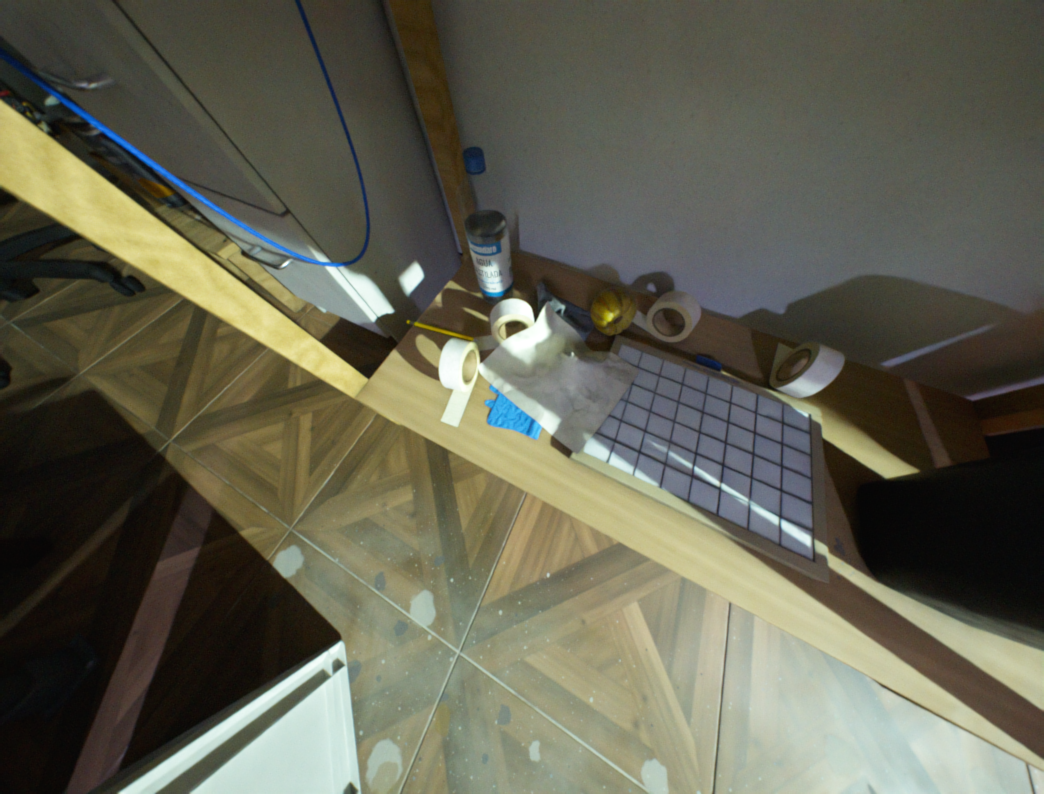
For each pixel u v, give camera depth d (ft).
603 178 1.534
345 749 1.299
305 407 2.183
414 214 1.954
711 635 1.503
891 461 1.346
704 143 1.230
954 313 1.324
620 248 1.839
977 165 0.960
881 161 1.048
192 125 0.983
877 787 1.249
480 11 1.207
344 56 1.255
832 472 1.327
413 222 1.972
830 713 1.359
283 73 1.095
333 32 1.190
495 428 1.459
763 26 0.927
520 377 1.593
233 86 0.991
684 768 1.285
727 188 1.324
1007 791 1.237
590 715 1.370
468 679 1.438
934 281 1.262
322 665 1.361
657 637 1.503
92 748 1.346
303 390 2.255
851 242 1.281
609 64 1.162
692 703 1.383
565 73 1.248
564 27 1.133
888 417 1.451
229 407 2.194
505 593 1.605
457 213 1.894
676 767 1.287
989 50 0.795
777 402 1.438
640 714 1.368
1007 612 0.781
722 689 1.407
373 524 1.785
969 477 0.926
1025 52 0.776
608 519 1.248
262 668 1.471
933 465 1.334
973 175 0.981
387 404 1.535
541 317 1.573
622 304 1.477
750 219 1.384
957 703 0.962
